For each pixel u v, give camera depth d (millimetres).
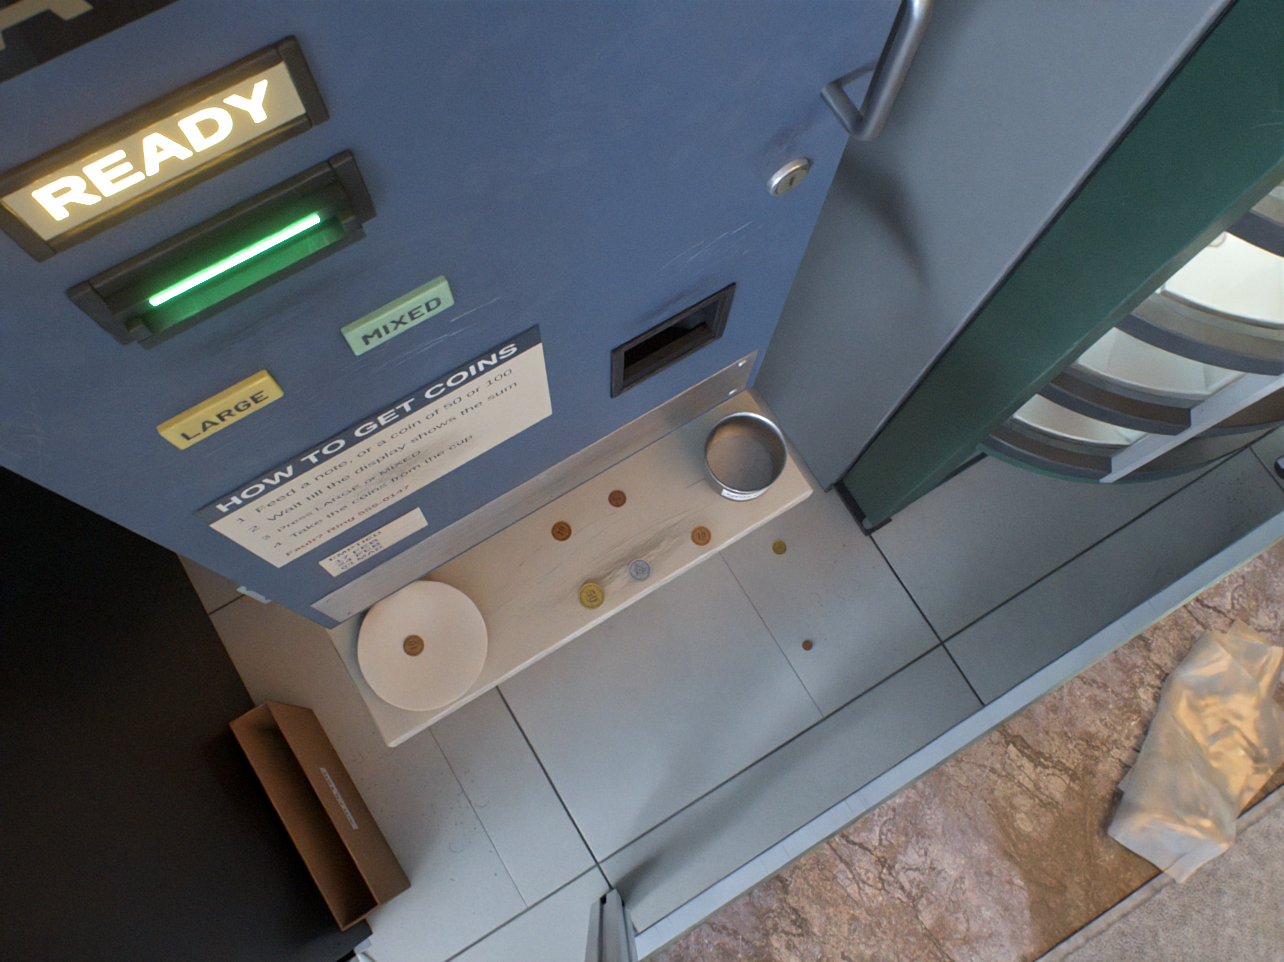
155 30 274
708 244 609
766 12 427
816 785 1728
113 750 1122
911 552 1826
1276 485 1877
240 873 1267
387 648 964
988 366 1126
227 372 441
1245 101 676
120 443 444
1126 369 1198
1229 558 1598
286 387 481
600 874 1685
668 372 786
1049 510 1852
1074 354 1029
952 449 1305
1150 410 1176
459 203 426
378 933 1653
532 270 514
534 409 692
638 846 1696
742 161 537
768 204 606
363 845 1535
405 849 1685
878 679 1772
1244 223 827
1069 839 942
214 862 1211
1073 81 794
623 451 912
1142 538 1846
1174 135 741
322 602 811
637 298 622
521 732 1734
